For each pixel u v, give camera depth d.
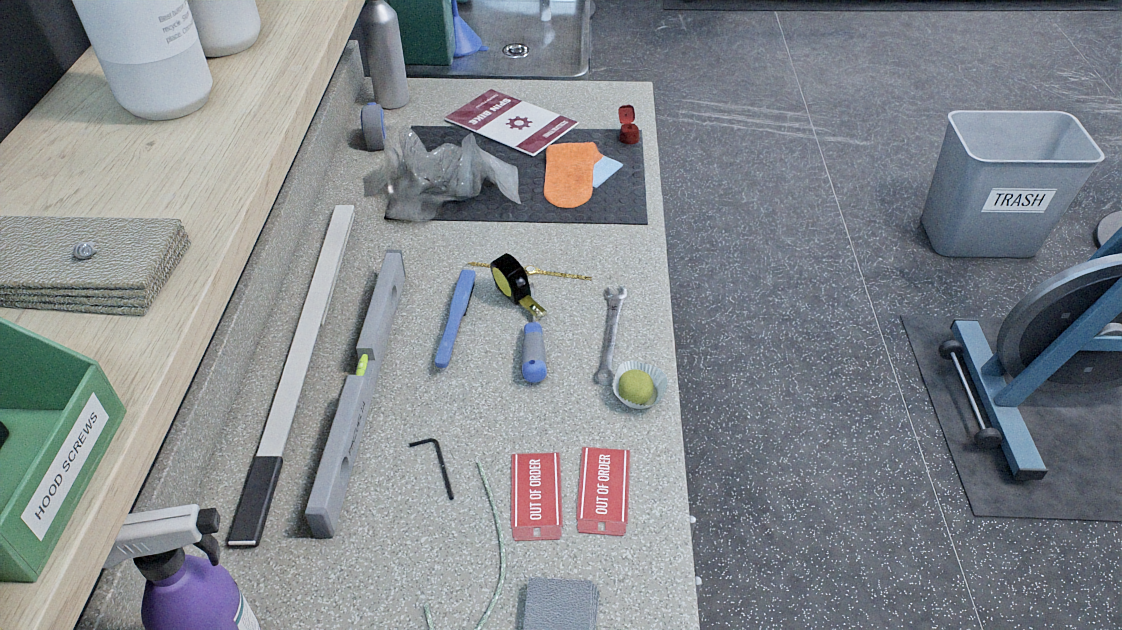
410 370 1.132
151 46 0.654
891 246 2.712
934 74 3.497
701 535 1.965
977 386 2.227
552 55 1.949
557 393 1.103
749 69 3.539
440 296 1.236
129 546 0.670
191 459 0.979
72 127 0.695
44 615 0.399
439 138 1.532
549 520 0.964
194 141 0.681
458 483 1.003
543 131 1.540
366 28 1.499
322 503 0.924
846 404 2.246
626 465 1.018
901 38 3.724
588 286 1.251
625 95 1.646
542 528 0.957
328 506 0.930
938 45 3.675
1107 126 3.205
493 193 1.412
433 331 1.185
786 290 2.565
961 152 2.473
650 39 3.735
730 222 2.804
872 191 2.924
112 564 0.684
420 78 1.694
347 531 0.958
